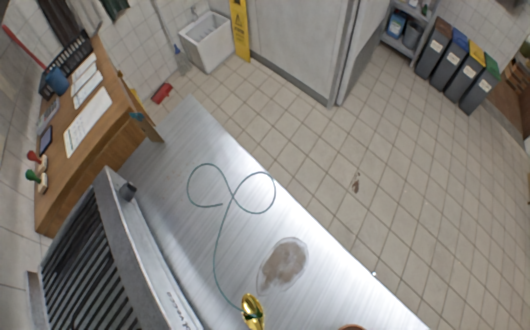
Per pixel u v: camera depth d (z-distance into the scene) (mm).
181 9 1690
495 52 1249
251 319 257
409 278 1012
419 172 1324
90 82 533
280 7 1309
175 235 317
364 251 1111
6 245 184
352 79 1530
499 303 817
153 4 1430
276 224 322
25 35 553
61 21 810
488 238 1036
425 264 1035
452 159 1358
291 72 1682
